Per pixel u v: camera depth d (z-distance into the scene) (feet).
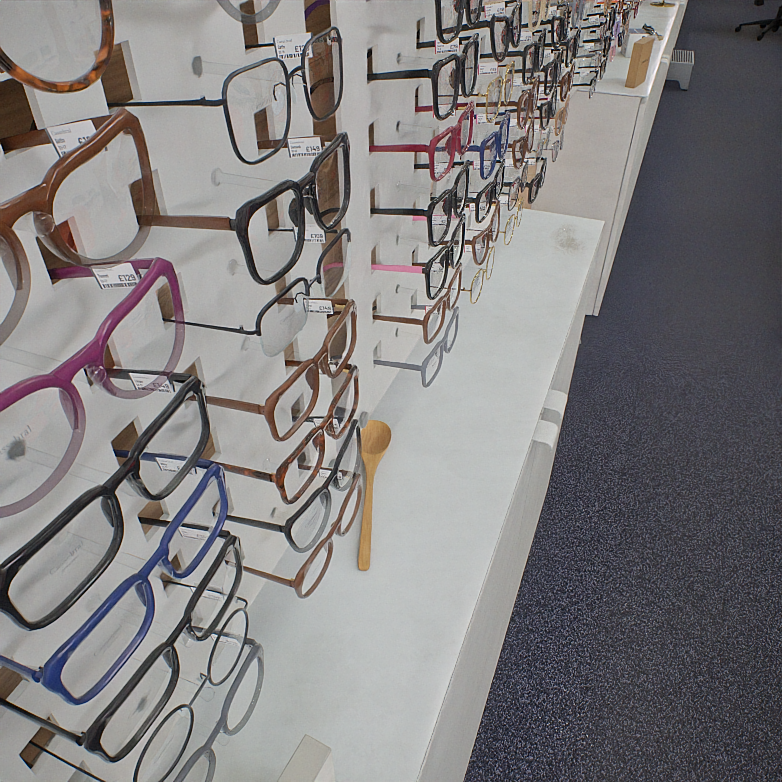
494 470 2.652
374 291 2.320
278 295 1.269
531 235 4.237
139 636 1.081
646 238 10.964
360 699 1.944
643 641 5.436
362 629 2.117
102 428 1.181
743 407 7.687
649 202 12.060
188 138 1.215
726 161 13.610
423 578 2.263
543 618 5.597
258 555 1.929
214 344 1.454
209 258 1.363
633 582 5.870
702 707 5.022
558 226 4.336
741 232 11.134
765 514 6.464
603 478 6.829
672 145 14.327
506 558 3.064
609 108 6.763
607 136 6.927
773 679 5.190
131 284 0.999
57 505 1.121
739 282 9.870
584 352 8.514
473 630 2.331
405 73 1.840
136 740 1.152
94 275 1.008
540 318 3.499
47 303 1.003
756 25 23.711
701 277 9.983
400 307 2.642
